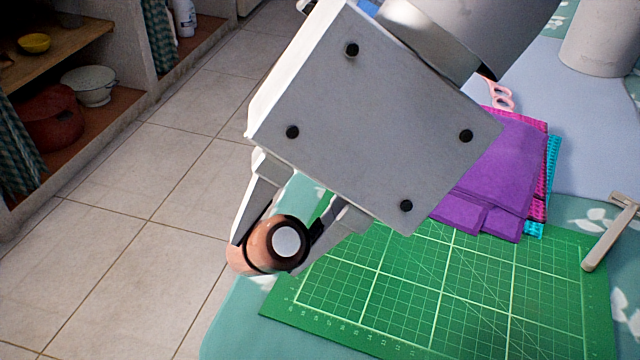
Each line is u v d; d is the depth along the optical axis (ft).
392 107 0.665
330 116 0.658
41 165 5.231
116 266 4.774
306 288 1.157
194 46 7.904
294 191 1.427
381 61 0.635
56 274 4.677
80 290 4.549
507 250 1.275
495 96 1.847
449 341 1.067
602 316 1.133
